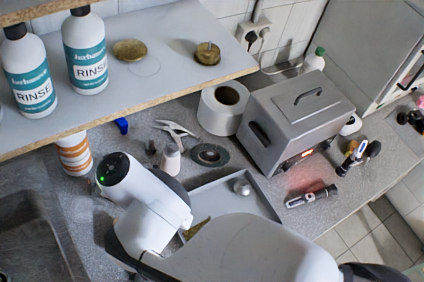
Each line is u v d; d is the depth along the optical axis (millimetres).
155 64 697
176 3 834
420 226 2003
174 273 445
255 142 1004
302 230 957
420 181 1907
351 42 1166
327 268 336
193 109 1143
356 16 1104
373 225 2047
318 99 960
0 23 361
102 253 830
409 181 1979
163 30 764
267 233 380
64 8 397
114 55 694
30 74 492
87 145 876
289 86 975
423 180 1886
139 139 1042
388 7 987
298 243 358
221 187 991
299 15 1168
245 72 741
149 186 592
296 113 914
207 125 1080
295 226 961
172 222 594
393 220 2090
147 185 592
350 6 1108
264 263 349
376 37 1069
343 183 1073
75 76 582
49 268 935
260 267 349
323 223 980
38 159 940
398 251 1966
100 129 1039
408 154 1196
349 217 2054
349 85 1249
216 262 395
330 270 338
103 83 621
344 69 1241
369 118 1265
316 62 1169
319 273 328
